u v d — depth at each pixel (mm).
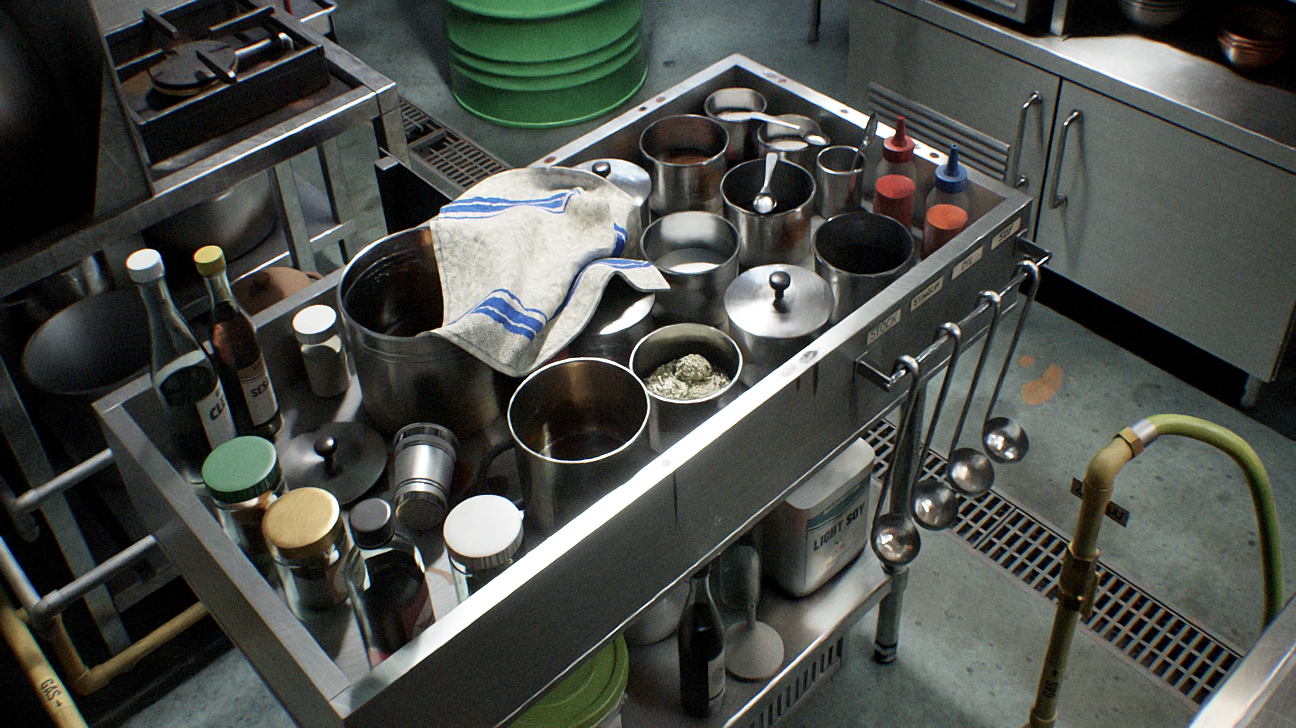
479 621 1161
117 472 2272
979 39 2588
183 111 1948
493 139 3450
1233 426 2518
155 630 2133
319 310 1501
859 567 2016
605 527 1240
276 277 2564
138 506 1467
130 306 2331
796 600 1974
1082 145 2513
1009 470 2461
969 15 2594
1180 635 2164
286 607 1176
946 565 2297
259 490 1288
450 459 1379
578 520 1237
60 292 2551
